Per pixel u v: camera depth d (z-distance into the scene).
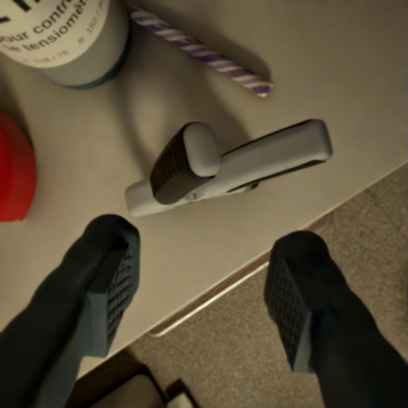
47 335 0.087
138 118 0.304
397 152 0.273
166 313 0.297
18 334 0.087
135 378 1.033
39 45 0.228
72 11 0.221
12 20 0.202
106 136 0.308
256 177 0.206
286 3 0.287
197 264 0.294
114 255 0.118
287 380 1.018
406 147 0.272
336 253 1.004
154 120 0.302
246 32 0.291
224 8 0.294
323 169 0.280
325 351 0.102
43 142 0.317
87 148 0.310
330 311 0.103
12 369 0.080
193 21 0.298
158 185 0.184
